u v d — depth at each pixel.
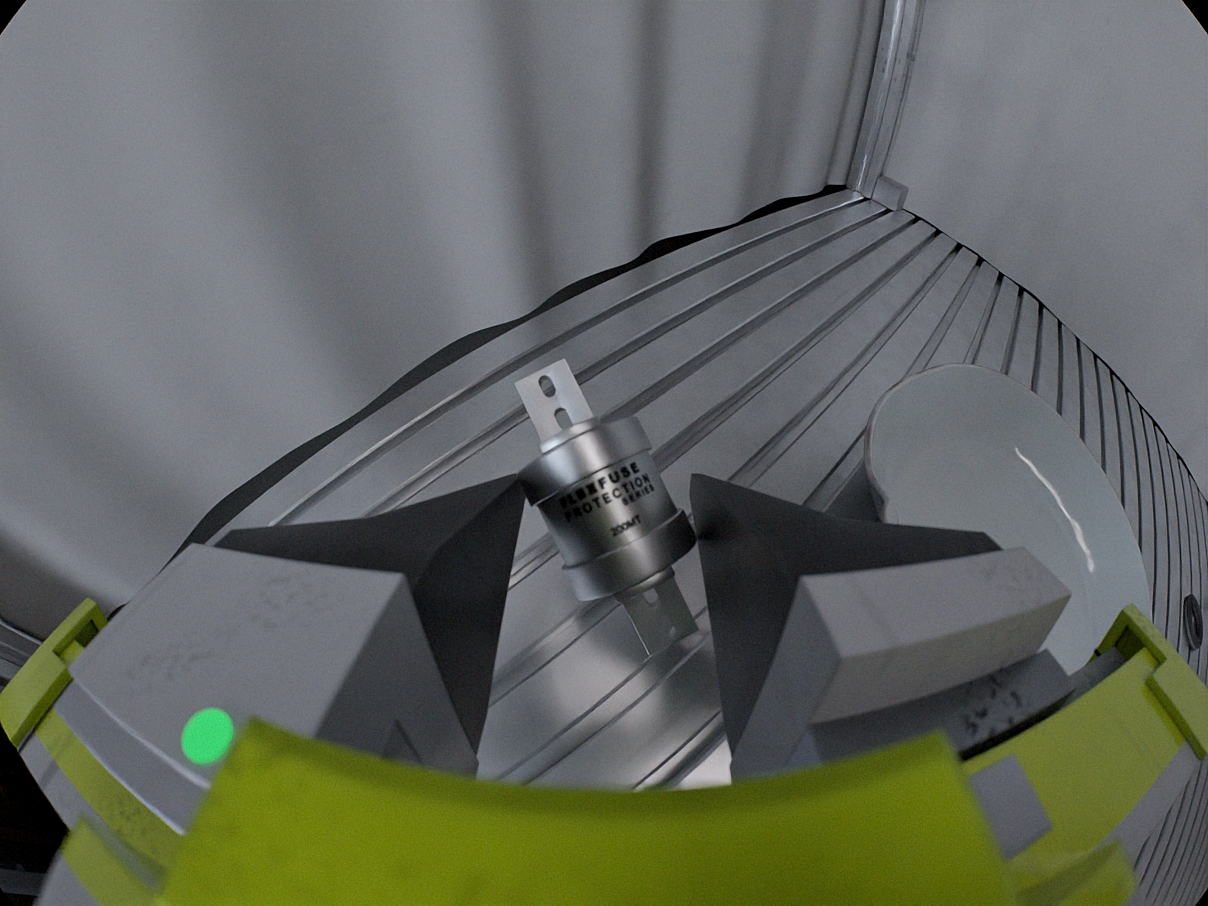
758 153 0.315
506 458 0.215
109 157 0.054
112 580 0.139
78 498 0.107
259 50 0.074
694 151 0.278
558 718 0.147
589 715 0.158
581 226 0.266
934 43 0.233
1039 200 0.262
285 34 0.077
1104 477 0.148
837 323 0.293
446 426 0.227
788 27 0.216
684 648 0.173
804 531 0.054
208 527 0.981
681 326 0.269
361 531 0.053
